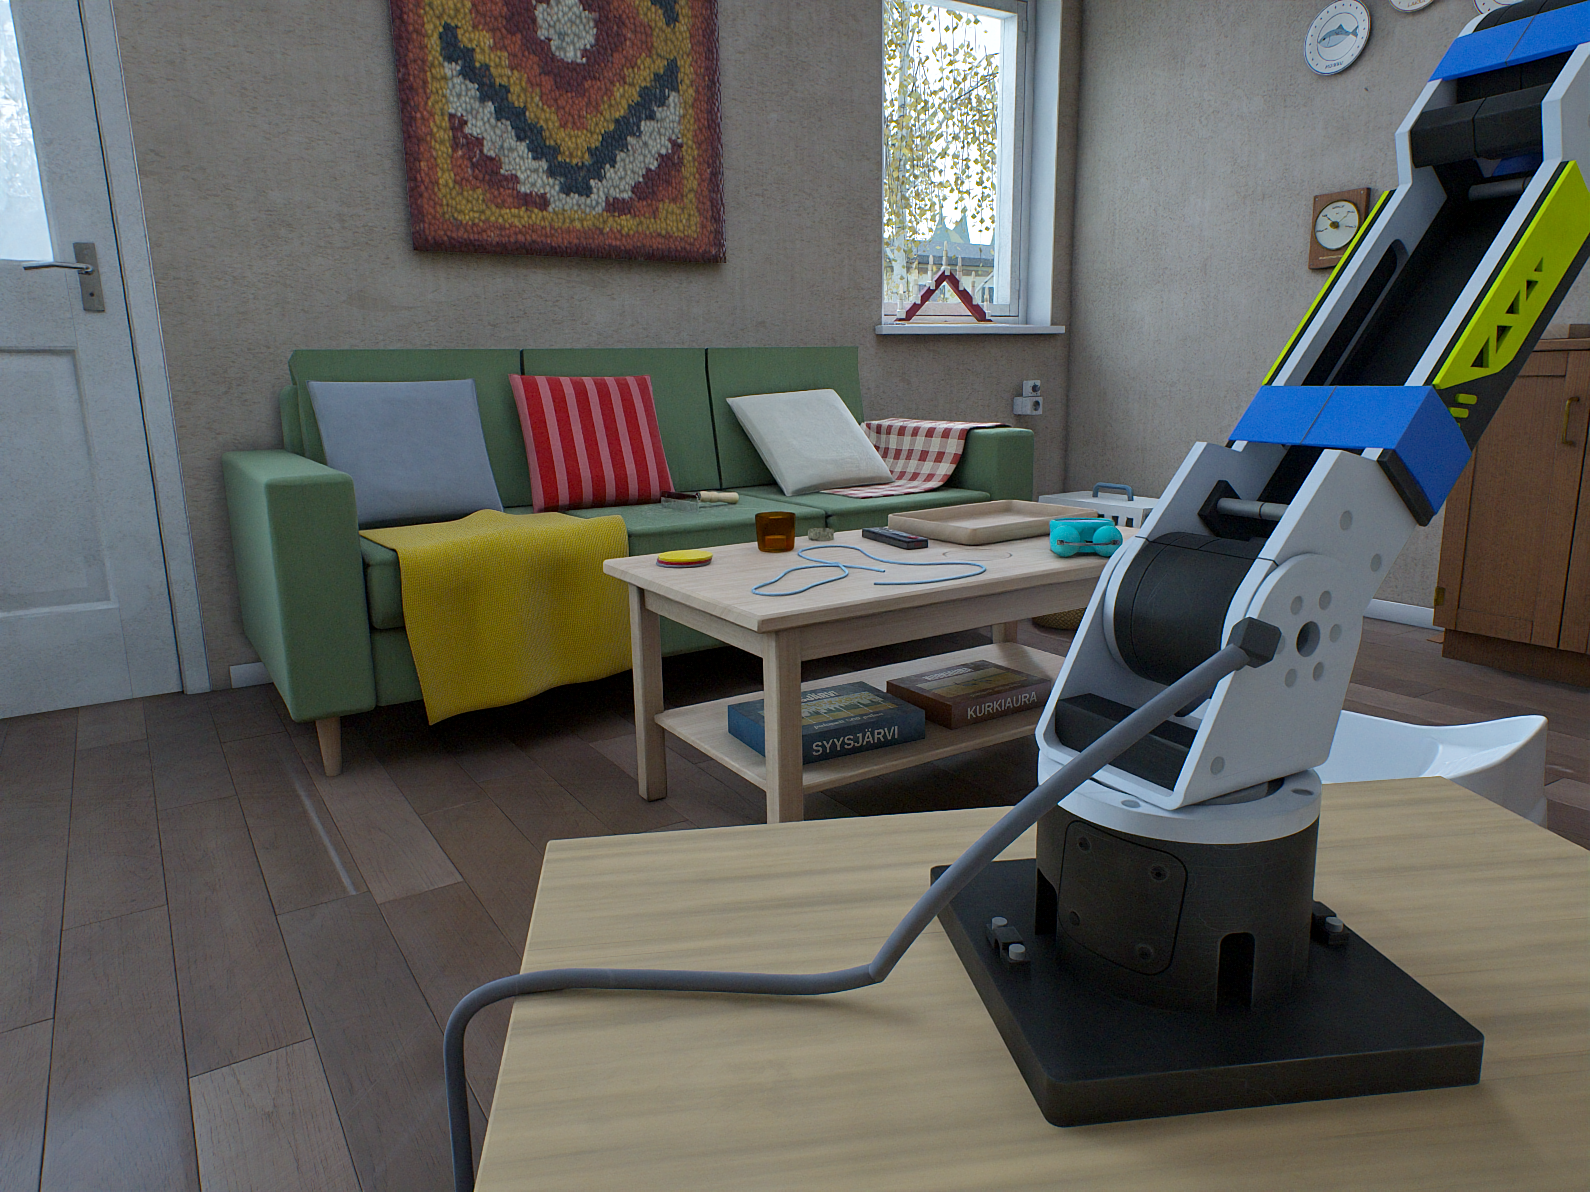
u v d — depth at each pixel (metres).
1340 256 3.157
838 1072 0.347
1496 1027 0.366
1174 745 0.343
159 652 2.648
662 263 3.163
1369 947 0.388
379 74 2.682
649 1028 0.372
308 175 2.635
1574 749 2.139
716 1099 0.335
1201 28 3.472
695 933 0.433
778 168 3.315
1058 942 0.376
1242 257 3.445
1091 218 3.937
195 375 2.577
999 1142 0.315
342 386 2.441
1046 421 4.106
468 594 2.118
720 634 1.648
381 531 2.315
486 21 2.763
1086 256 3.978
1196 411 3.660
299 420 2.551
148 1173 1.078
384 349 2.559
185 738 2.360
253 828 1.883
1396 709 2.394
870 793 1.977
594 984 0.392
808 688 2.068
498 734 2.339
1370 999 0.357
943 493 2.844
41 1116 1.166
